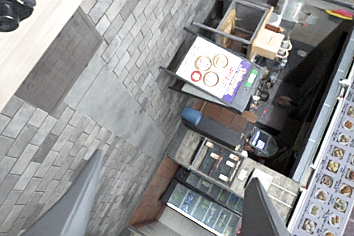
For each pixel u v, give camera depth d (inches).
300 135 196.91
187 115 159.26
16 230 67.42
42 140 61.79
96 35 62.69
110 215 127.46
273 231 3.84
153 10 80.94
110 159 99.99
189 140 175.17
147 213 199.54
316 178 149.07
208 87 101.90
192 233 227.67
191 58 104.31
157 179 180.60
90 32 60.62
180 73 102.67
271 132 323.78
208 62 104.26
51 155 67.27
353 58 170.69
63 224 3.14
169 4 88.07
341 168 148.42
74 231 3.50
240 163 163.59
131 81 88.28
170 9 90.49
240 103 100.73
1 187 56.46
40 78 53.27
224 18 110.21
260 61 147.54
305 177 155.39
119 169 112.31
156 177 175.68
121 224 150.78
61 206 3.34
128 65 82.03
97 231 121.00
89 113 74.35
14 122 52.21
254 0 114.05
